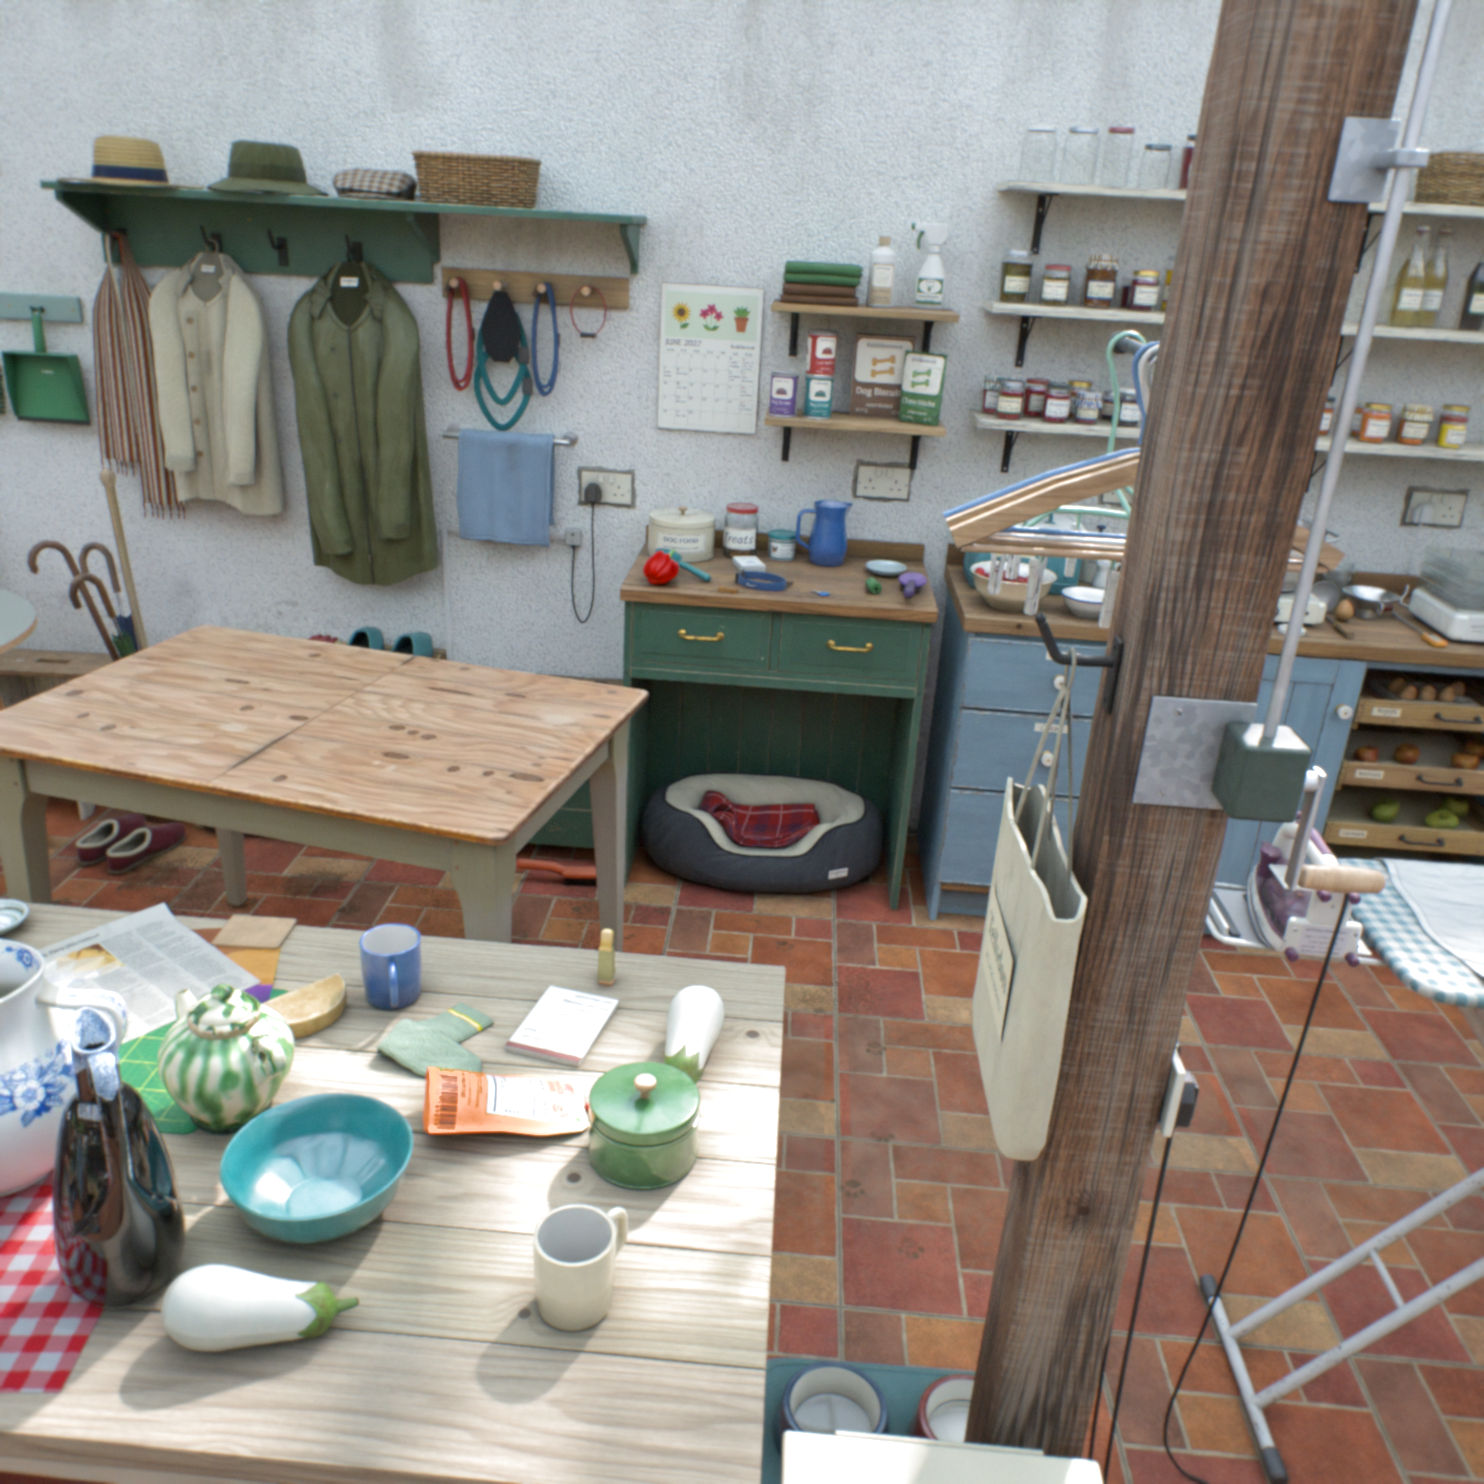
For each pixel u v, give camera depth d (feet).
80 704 8.591
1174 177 10.590
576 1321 4.052
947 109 10.507
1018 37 10.271
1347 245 3.308
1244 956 11.217
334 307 11.072
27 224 11.354
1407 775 10.663
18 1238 4.310
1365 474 11.419
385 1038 5.335
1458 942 5.700
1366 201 3.255
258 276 11.395
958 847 11.134
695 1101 4.757
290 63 10.703
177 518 12.329
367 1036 5.457
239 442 11.325
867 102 10.526
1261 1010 10.436
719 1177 4.773
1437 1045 10.109
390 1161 4.628
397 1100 5.080
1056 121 10.487
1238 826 10.898
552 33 10.484
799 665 10.777
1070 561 5.650
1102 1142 4.476
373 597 12.509
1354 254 3.318
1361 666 10.257
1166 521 3.623
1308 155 3.234
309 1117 4.706
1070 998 4.274
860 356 11.045
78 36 10.732
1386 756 11.197
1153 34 10.199
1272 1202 8.340
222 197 10.314
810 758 12.803
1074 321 11.081
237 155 10.244
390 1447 3.668
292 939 6.133
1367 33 3.121
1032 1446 5.080
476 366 11.574
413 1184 4.652
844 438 11.604
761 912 11.473
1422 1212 6.780
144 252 11.311
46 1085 4.340
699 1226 4.536
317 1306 3.942
